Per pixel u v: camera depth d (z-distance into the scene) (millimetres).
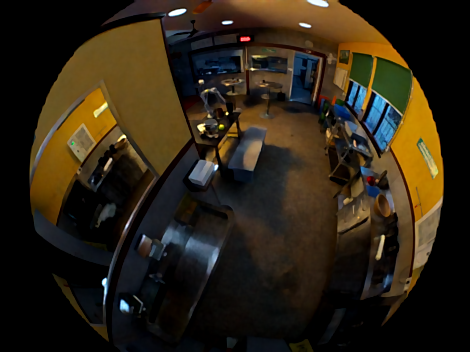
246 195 2033
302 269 1316
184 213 1031
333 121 2303
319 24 707
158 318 532
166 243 844
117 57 171
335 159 2155
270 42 2457
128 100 358
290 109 3692
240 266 1441
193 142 944
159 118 579
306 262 1363
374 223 744
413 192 359
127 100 353
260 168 2319
